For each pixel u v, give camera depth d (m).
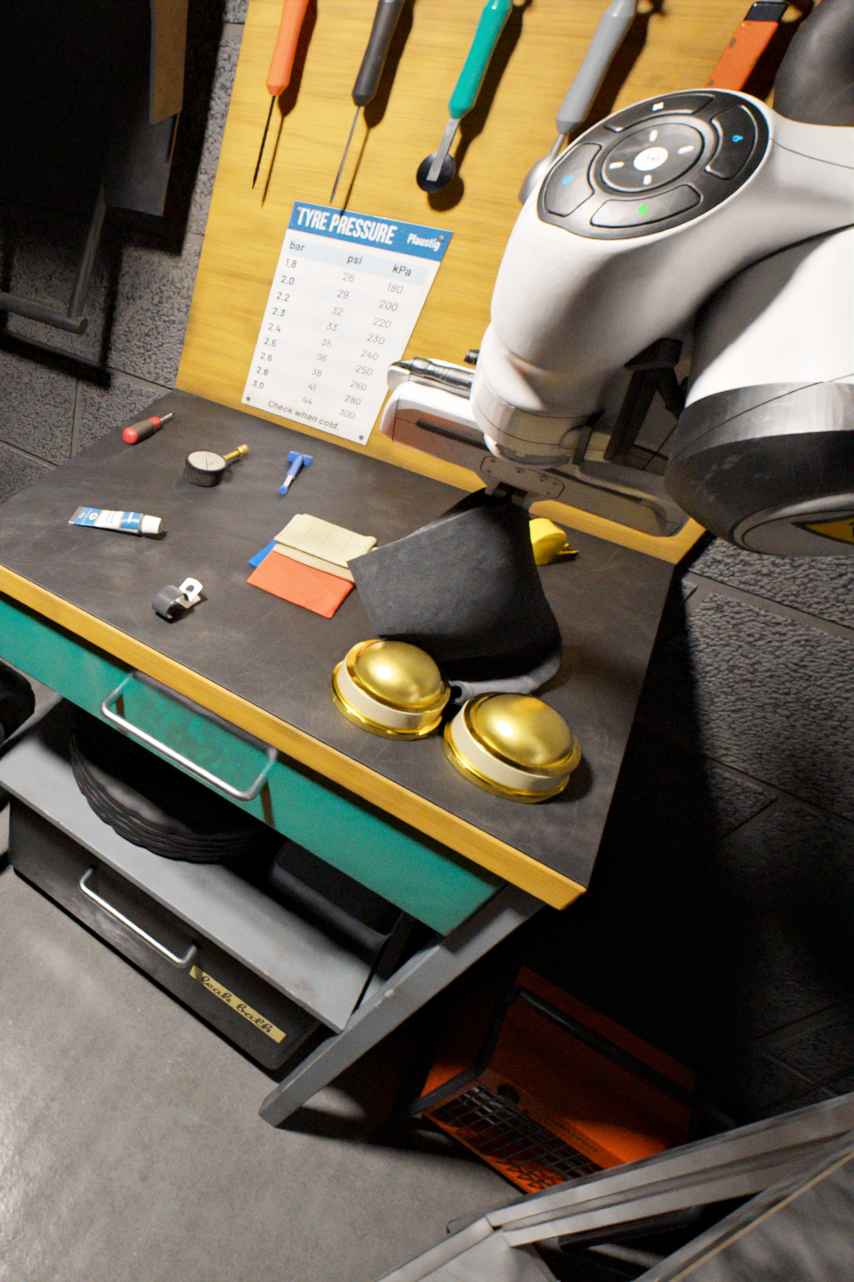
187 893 1.056
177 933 1.159
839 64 0.563
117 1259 1.082
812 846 0.926
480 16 0.685
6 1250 1.088
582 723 0.671
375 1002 0.848
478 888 0.639
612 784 0.624
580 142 0.315
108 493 0.934
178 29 0.802
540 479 0.498
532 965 1.331
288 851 1.102
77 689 0.879
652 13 0.640
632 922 1.151
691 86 0.648
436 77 0.755
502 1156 1.130
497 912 0.655
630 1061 0.963
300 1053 1.283
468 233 0.807
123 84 0.896
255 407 1.081
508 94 0.727
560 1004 1.080
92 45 0.888
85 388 1.295
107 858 1.095
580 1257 1.090
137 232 1.079
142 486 0.947
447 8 0.723
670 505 0.434
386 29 0.731
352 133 0.800
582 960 1.251
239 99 0.882
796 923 0.989
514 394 0.403
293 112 0.853
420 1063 1.261
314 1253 1.090
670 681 0.932
